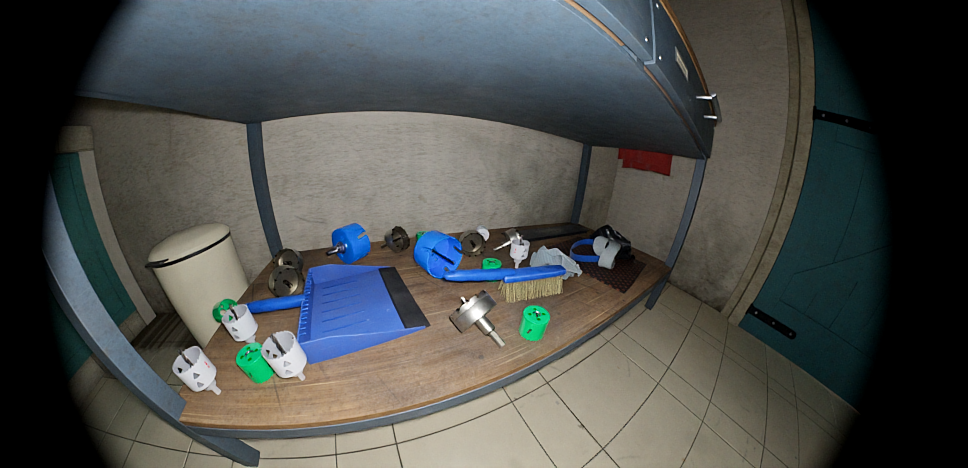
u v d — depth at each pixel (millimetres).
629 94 234
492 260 518
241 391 157
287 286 372
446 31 157
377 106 451
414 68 251
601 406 368
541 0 97
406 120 591
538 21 127
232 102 192
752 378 261
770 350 306
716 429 200
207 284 282
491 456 288
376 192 649
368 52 185
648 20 110
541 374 478
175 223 316
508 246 665
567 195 1030
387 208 688
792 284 257
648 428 282
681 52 154
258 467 155
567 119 492
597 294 462
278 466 177
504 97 387
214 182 369
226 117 247
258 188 431
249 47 94
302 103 320
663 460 201
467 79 300
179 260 212
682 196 782
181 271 218
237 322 193
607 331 612
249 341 218
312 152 506
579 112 405
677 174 784
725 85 396
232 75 124
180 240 224
